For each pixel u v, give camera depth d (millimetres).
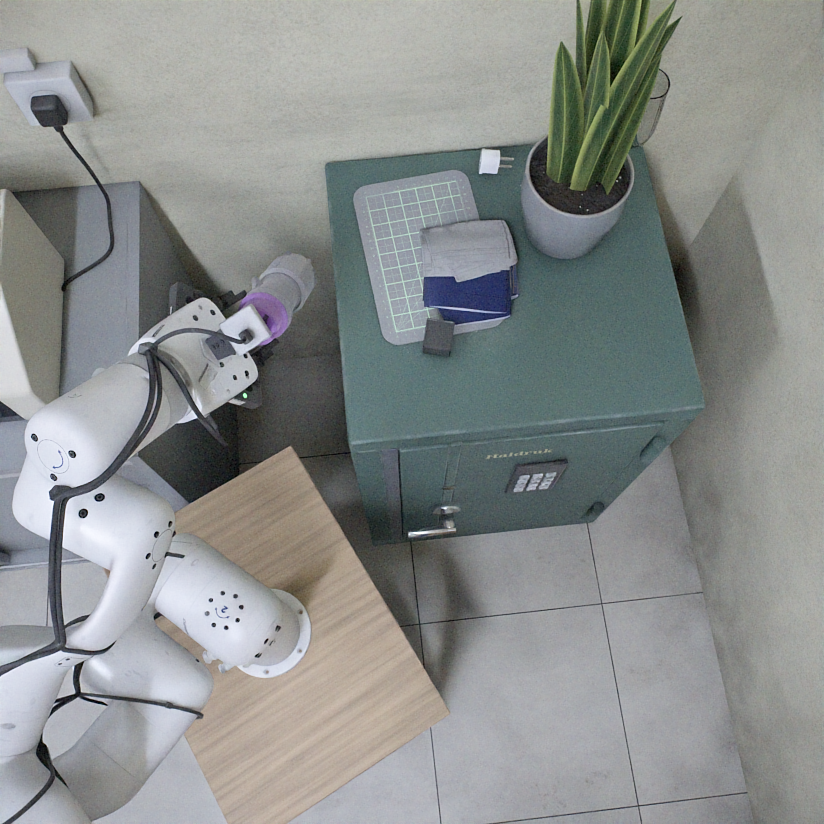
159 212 1404
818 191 1217
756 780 1654
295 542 1289
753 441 1514
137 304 1240
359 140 1284
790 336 1341
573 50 1153
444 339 1169
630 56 874
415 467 1277
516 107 1252
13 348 1067
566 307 1218
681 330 1206
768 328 1413
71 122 1178
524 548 1876
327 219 1479
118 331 1225
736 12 1119
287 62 1116
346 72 1145
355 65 1135
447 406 1165
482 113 1256
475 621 1821
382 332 1200
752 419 1509
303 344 1963
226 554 1282
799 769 1463
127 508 703
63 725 1745
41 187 1307
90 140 1218
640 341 1200
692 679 1781
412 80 1174
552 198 1141
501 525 1789
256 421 1978
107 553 698
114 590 694
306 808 1161
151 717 891
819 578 1326
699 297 1696
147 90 1136
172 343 788
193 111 1184
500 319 1206
